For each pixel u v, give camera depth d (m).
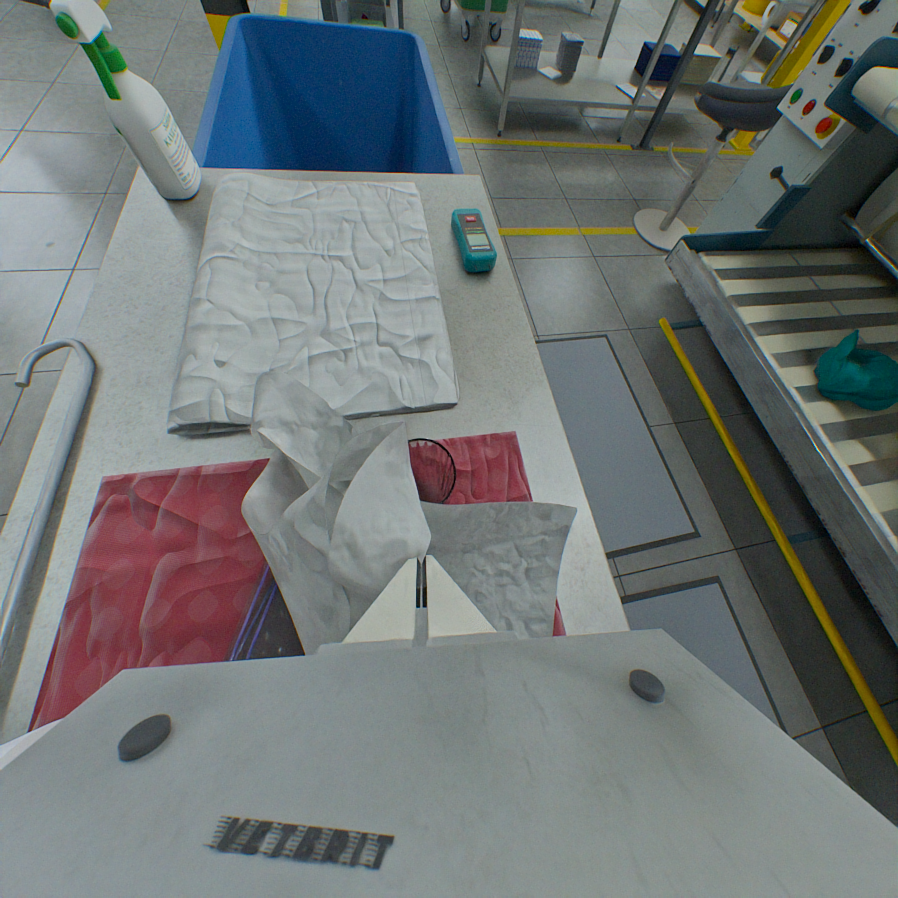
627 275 1.951
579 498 0.385
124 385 0.376
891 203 1.292
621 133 2.589
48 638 0.275
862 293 1.454
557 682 0.060
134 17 2.552
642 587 1.206
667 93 2.339
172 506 0.327
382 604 0.110
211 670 0.062
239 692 0.057
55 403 0.358
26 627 0.277
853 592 1.295
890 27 1.028
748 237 1.450
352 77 1.094
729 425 1.570
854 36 1.105
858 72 0.975
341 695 0.057
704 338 1.802
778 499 1.431
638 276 1.959
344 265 0.484
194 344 0.377
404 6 3.319
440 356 0.435
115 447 0.346
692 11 4.507
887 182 1.291
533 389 0.442
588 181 2.340
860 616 1.258
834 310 1.374
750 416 1.607
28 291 1.419
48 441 0.341
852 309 1.392
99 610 0.285
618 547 1.248
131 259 0.453
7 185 1.661
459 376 0.437
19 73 2.070
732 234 1.418
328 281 0.467
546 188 2.238
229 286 0.421
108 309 0.416
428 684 0.059
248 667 0.063
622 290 1.889
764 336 1.252
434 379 0.418
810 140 1.293
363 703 0.055
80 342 0.385
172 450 0.352
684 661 0.066
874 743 1.085
